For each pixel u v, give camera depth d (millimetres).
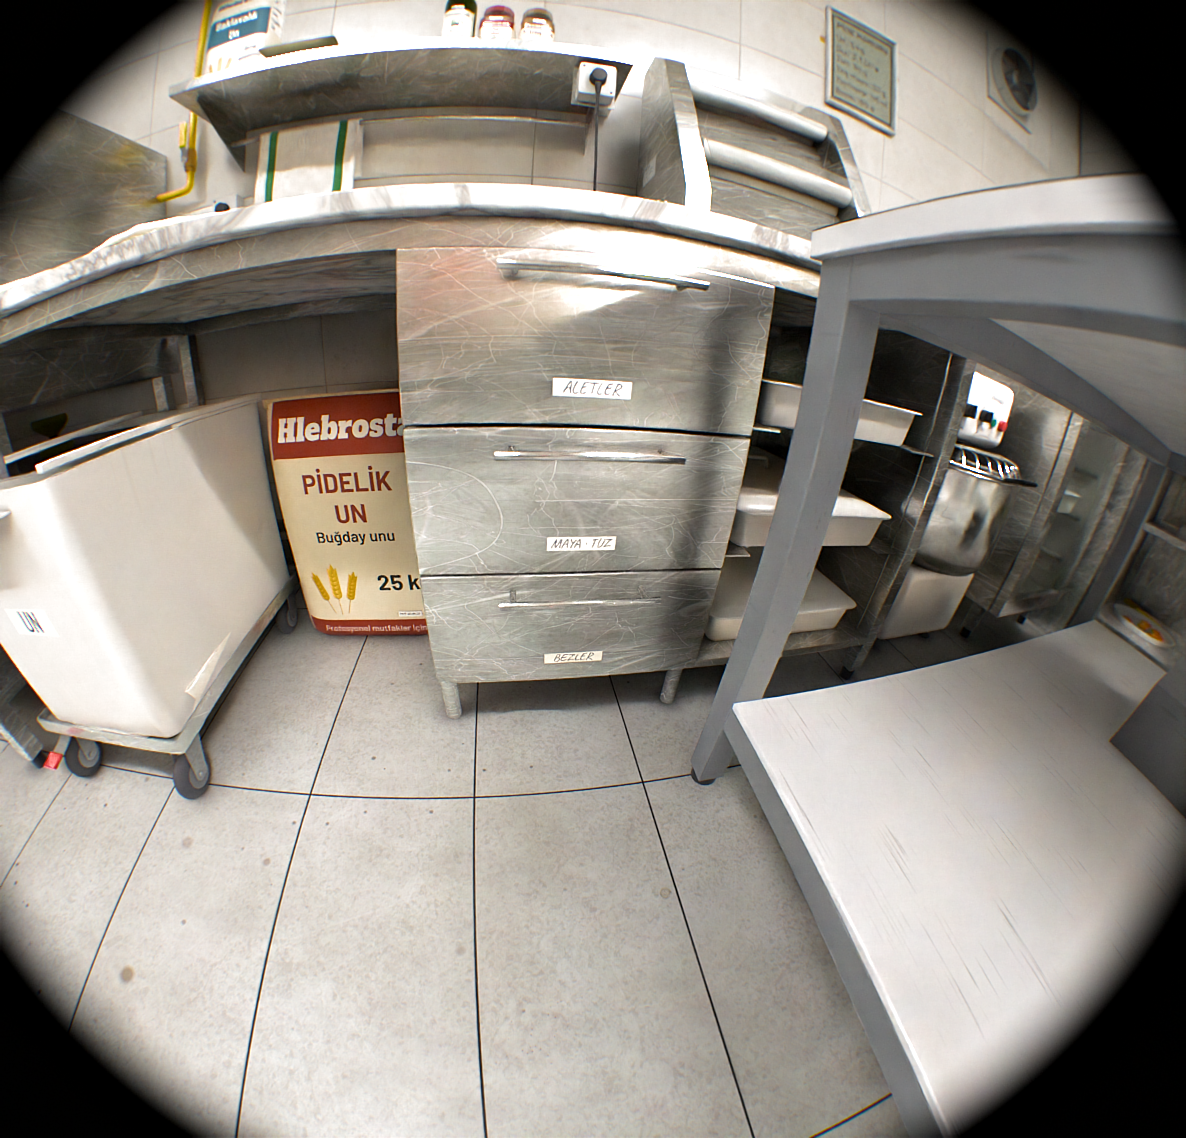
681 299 449
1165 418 317
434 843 564
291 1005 308
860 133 828
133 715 454
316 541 852
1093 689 534
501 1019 347
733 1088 265
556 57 546
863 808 404
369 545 879
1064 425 704
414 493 522
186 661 543
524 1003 369
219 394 995
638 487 567
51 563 311
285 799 581
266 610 799
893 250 248
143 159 515
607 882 530
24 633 343
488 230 396
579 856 567
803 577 473
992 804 373
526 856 562
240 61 427
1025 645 688
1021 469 860
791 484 440
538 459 485
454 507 541
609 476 553
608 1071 295
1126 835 260
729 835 598
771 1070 277
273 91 508
